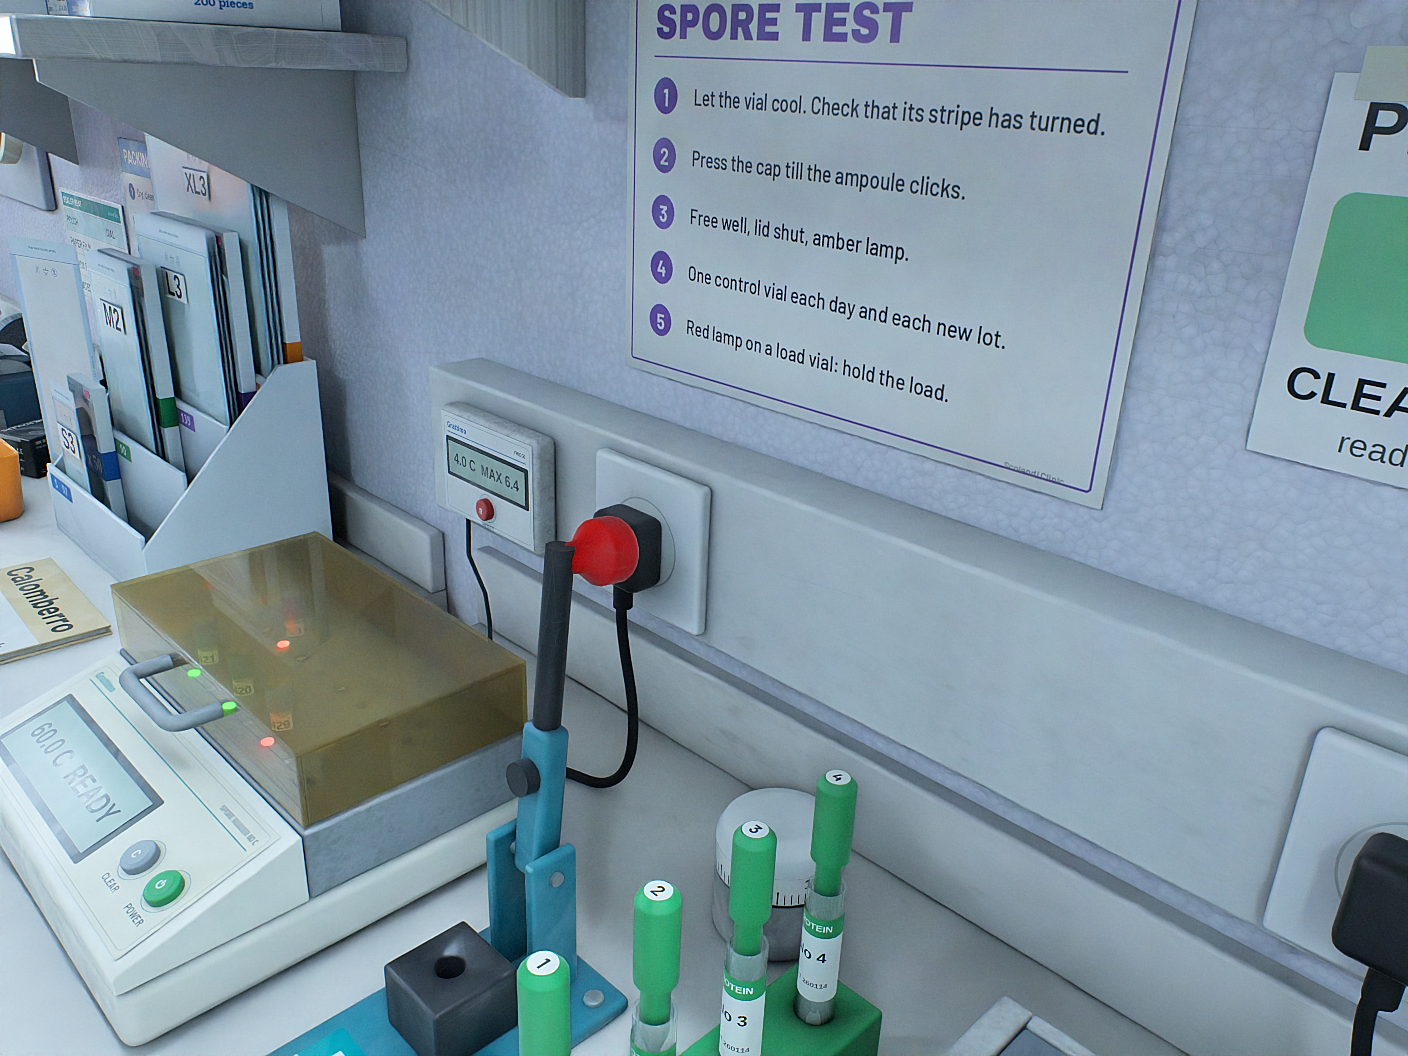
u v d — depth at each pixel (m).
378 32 0.754
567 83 0.609
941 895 0.558
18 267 0.967
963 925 0.548
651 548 0.577
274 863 0.471
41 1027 0.469
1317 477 0.399
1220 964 0.456
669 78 0.570
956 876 0.547
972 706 0.478
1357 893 0.347
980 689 0.473
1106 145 0.420
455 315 0.772
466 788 0.537
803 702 0.618
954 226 0.474
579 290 0.669
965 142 0.461
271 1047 0.464
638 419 0.635
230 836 0.483
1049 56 0.427
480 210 0.721
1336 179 0.369
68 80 0.665
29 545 0.917
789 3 0.506
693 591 0.578
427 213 0.765
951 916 0.554
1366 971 0.375
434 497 0.855
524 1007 0.309
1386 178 0.359
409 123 0.754
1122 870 0.497
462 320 0.767
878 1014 0.437
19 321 1.311
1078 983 0.510
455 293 0.765
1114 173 0.420
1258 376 0.405
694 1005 0.494
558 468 0.652
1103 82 0.415
